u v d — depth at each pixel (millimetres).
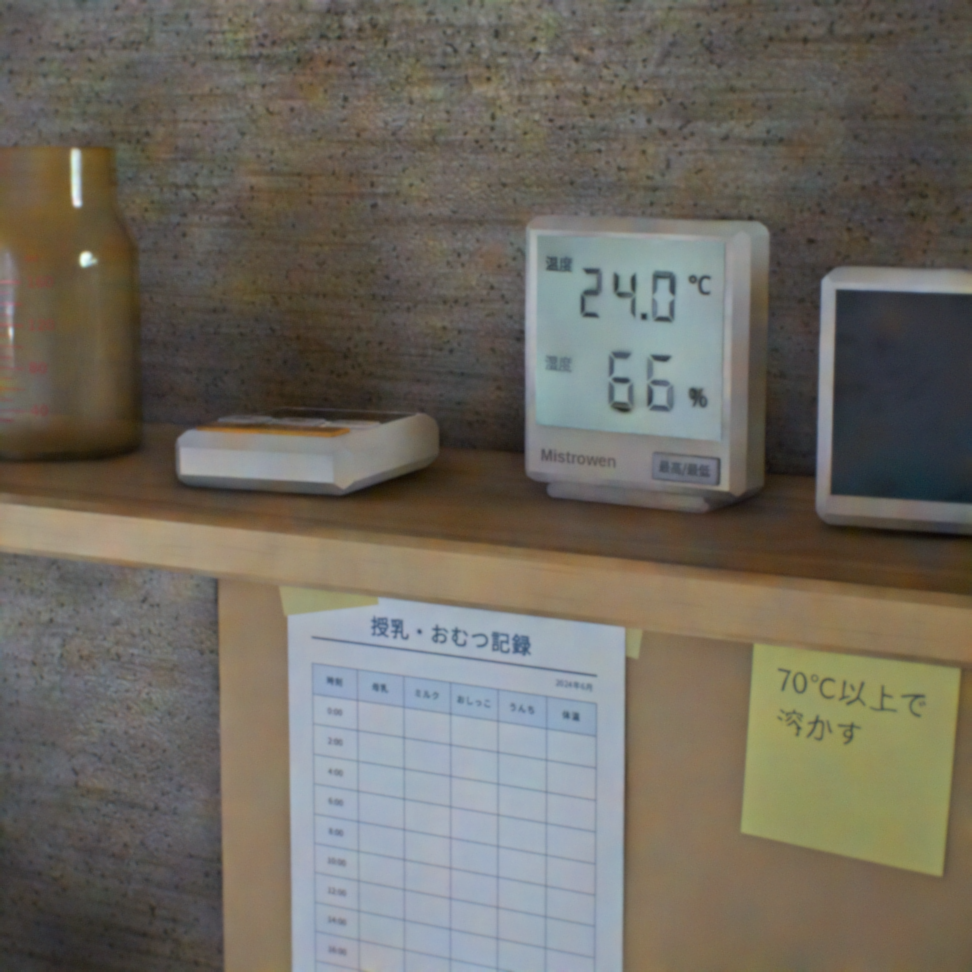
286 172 904
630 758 838
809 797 804
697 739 824
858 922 803
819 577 625
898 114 780
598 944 855
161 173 933
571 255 736
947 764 778
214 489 767
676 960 841
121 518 733
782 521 710
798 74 795
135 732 981
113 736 987
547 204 850
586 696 842
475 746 869
